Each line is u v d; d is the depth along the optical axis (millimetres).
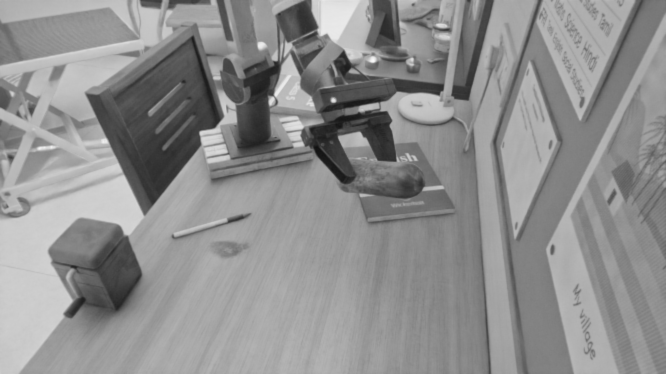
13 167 1710
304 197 832
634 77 295
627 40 323
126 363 566
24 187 1750
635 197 270
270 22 3011
